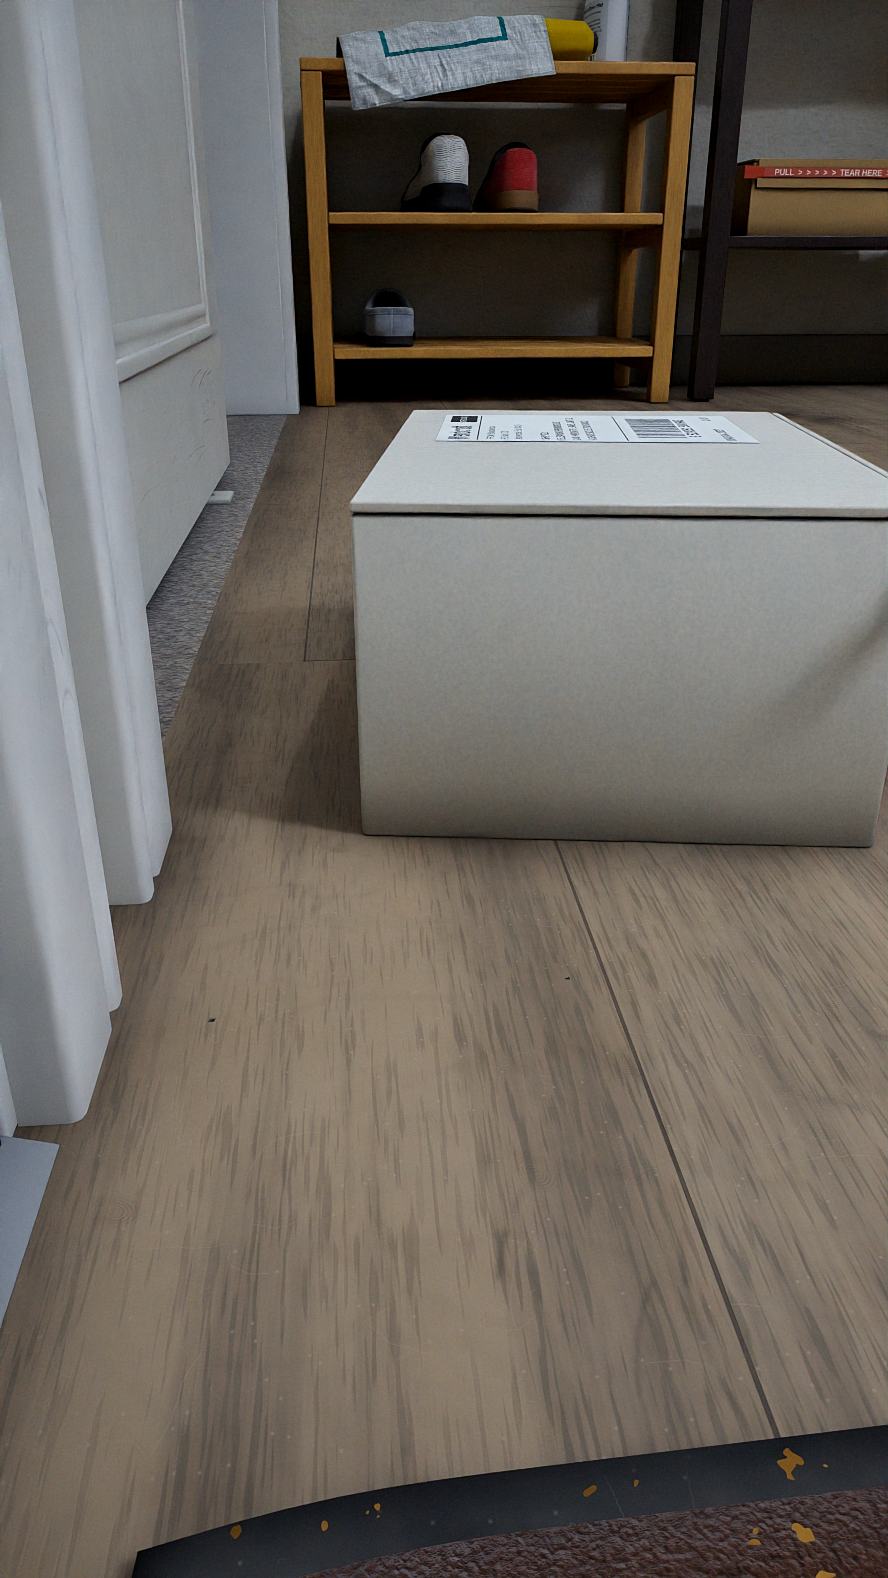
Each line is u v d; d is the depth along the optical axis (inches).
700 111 72.78
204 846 15.93
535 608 14.61
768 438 19.37
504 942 13.65
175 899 14.59
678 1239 9.47
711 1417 8.00
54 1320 8.75
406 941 13.68
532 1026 12.14
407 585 14.58
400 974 13.04
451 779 15.75
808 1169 10.20
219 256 59.82
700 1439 7.85
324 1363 8.40
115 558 13.28
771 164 64.62
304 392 74.98
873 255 77.48
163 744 19.36
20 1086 10.52
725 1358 8.43
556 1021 12.22
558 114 72.16
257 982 12.89
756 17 70.79
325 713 20.71
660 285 65.70
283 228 59.71
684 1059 11.63
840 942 13.65
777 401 69.57
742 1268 9.19
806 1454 7.59
